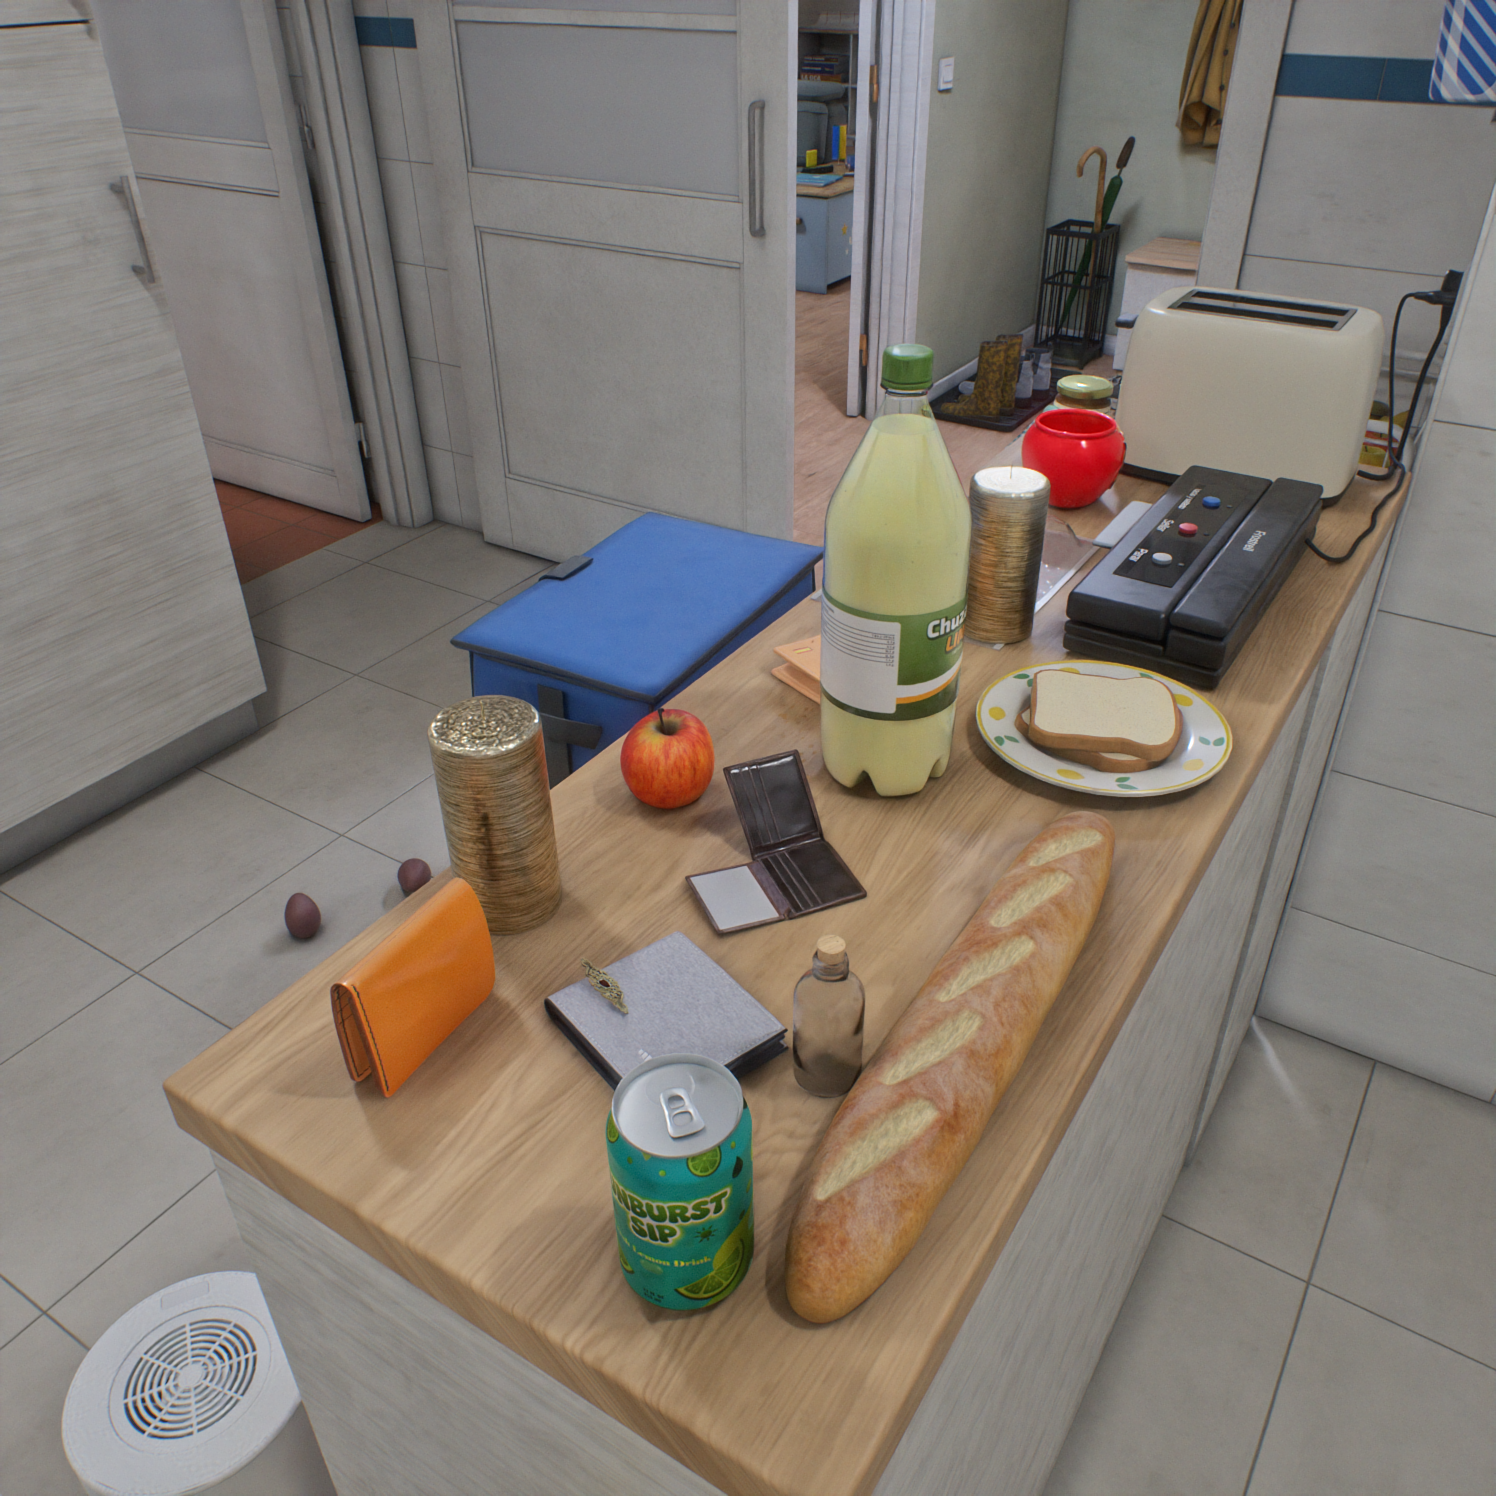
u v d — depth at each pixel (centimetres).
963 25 394.5
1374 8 195.7
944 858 89.7
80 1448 111.2
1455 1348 155.6
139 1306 122.6
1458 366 144.9
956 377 466.0
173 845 242.2
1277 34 203.2
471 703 79.9
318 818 249.2
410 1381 74.9
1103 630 111.3
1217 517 124.3
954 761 100.0
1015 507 108.3
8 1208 174.0
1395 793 172.9
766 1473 54.4
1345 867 182.1
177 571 240.1
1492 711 160.8
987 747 101.6
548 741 119.7
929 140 397.6
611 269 291.2
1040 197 486.7
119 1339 119.8
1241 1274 164.2
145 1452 110.9
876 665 88.7
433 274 327.8
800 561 133.1
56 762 230.5
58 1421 149.2
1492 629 156.2
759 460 292.8
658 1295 59.7
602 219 284.9
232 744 272.1
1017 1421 103.9
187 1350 119.2
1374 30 197.0
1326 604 122.2
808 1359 58.6
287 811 251.2
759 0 241.9
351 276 331.0
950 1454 79.8
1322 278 217.1
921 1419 68.2
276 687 291.9
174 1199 175.1
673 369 295.1
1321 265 216.3
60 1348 156.9
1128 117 464.2
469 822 78.3
